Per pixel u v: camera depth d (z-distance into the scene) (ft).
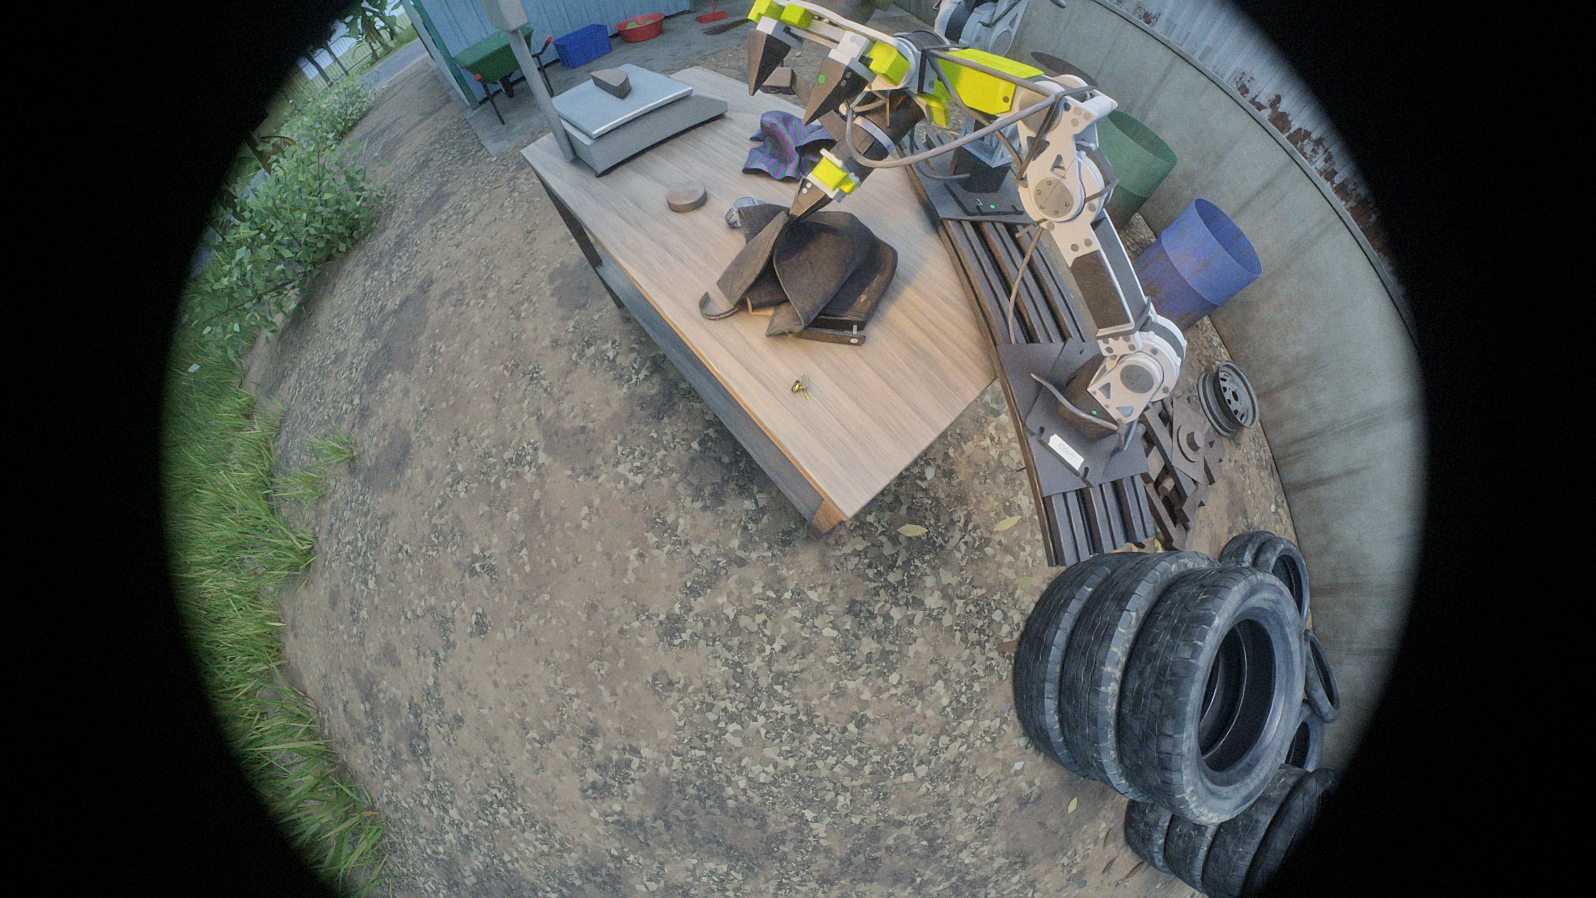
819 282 1.511
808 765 3.069
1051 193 0.803
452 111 7.065
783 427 1.535
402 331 4.478
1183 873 1.630
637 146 1.984
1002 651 3.351
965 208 1.690
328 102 6.758
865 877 2.674
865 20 0.647
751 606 3.501
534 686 3.206
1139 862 2.407
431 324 4.480
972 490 3.807
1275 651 1.600
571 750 3.032
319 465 3.740
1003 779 2.956
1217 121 2.921
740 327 1.664
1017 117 0.632
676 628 3.432
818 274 1.513
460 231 5.076
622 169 2.037
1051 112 0.617
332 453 3.895
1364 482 2.268
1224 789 1.282
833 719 3.201
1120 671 2.124
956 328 1.674
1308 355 2.957
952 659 3.346
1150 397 0.972
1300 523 3.441
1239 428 3.897
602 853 2.688
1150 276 4.187
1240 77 2.180
